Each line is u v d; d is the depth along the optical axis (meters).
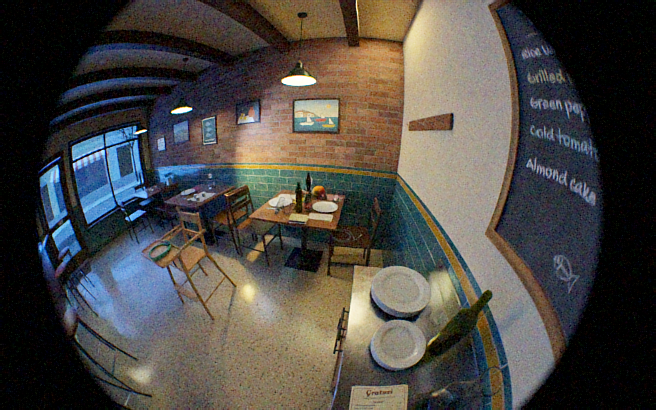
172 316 1.078
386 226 2.130
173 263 1.084
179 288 1.142
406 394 0.244
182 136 2.211
